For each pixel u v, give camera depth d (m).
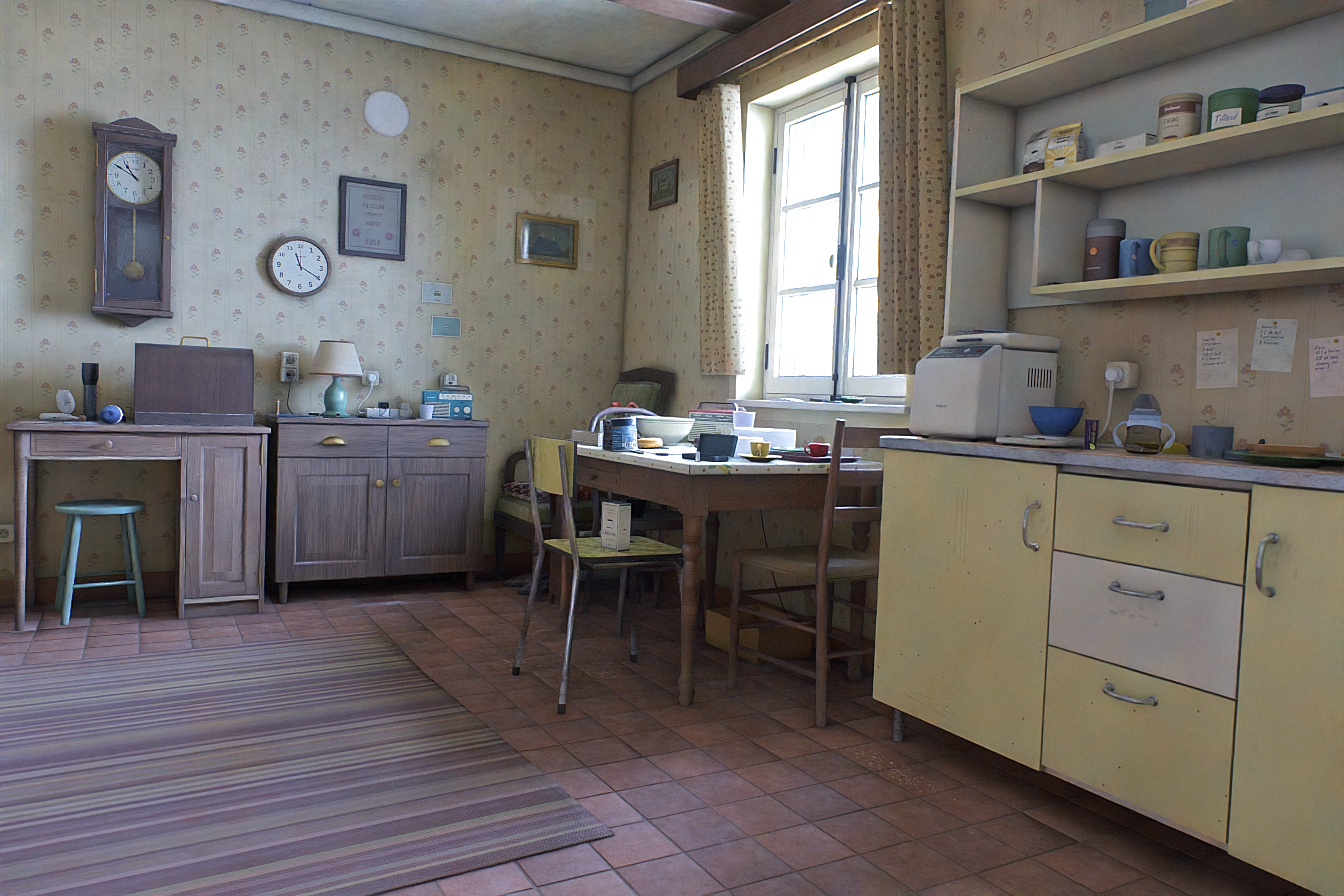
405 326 4.521
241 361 3.828
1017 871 1.941
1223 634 1.817
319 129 4.280
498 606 4.134
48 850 1.860
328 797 2.148
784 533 3.808
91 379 3.789
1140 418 2.105
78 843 1.893
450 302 4.615
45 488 3.847
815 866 1.934
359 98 4.357
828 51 3.599
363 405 4.446
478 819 2.067
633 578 3.300
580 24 4.312
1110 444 2.500
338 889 1.758
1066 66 2.440
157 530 4.054
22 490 3.427
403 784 2.233
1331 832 1.650
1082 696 2.086
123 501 3.803
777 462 3.023
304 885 1.768
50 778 2.191
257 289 4.192
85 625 3.560
